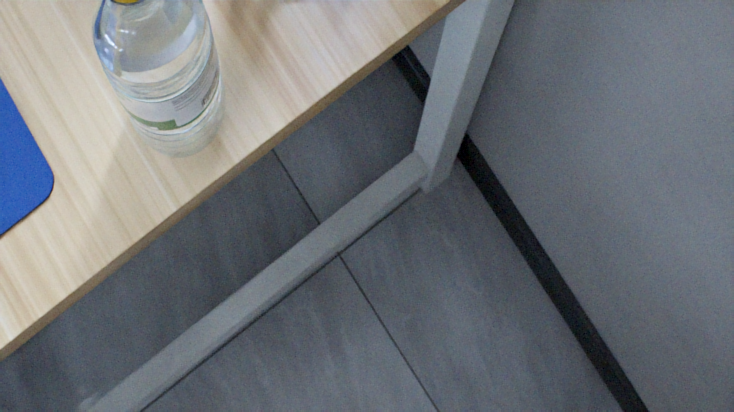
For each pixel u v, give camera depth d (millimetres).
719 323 1018
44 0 733
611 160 1049
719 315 1009
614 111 982
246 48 730
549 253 1390
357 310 1443
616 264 1190
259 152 727
